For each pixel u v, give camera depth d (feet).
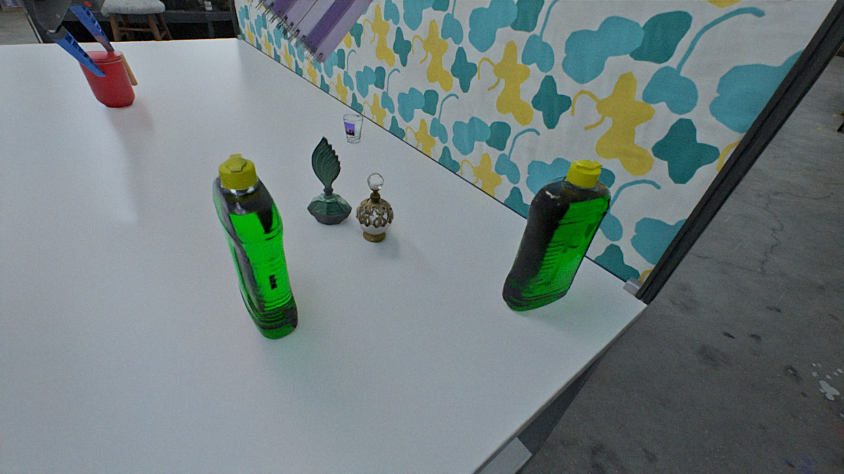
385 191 2.382
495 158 2.295
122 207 2.026
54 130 2.671
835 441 3.781
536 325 1.605
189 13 10.572
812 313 5.231
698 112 1.414
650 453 3.522
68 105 3.036
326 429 1.191
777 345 4.715
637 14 1.467
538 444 2.603
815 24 1.128
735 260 6.070
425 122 2.719
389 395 1.300
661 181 1.590
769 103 1.212
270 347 1.412
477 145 2.380
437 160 2.752
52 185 2.135
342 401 1.269
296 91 3.796
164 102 3.270
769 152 10.069
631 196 1.711
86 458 1.080
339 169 1.892
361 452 1.146
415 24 2.469
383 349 1.448
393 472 1.109
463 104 2.360
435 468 1.127
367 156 2.754
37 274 1.606
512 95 2.047
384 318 1.569
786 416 3.954
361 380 1.336
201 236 1.889
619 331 1.619
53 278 1.596
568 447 3.498
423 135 2.787
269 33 4.538
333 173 1.908
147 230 1.892
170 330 1.436
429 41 2.418
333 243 1.931
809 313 5.225
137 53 4.394
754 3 1.213
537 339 1.546
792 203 7.815
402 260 1.870
